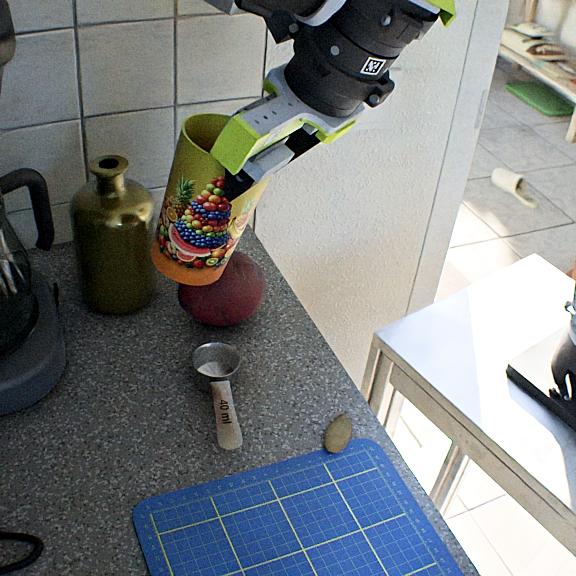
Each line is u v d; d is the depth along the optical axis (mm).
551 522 646
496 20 830
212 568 484
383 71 429
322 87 432
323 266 985
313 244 950
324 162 869
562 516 631
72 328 677
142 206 641
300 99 443
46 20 622
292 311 723
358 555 501
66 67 661
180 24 681
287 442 587
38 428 575
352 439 594
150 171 777
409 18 380
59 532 497
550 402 716
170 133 757
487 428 695
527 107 3548
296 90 442
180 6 669
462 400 725
